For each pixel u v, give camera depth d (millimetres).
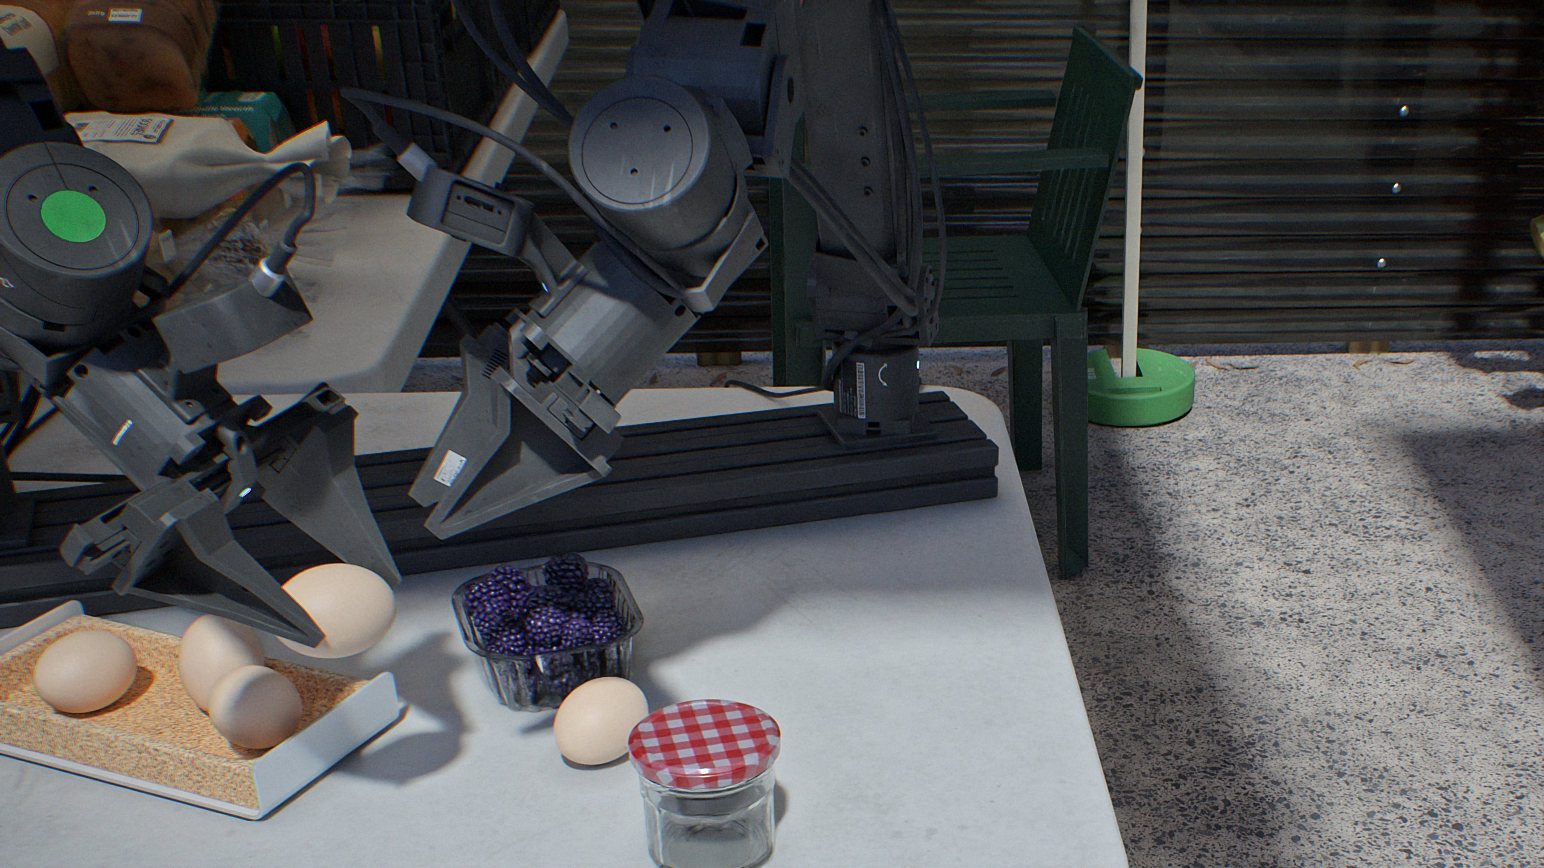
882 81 1105
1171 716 2517
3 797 945
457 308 3115
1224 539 3029
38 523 1142
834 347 1273
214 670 980
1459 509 3160
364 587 835
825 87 1108
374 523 858
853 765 992
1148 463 3307
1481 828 2293
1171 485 3221
